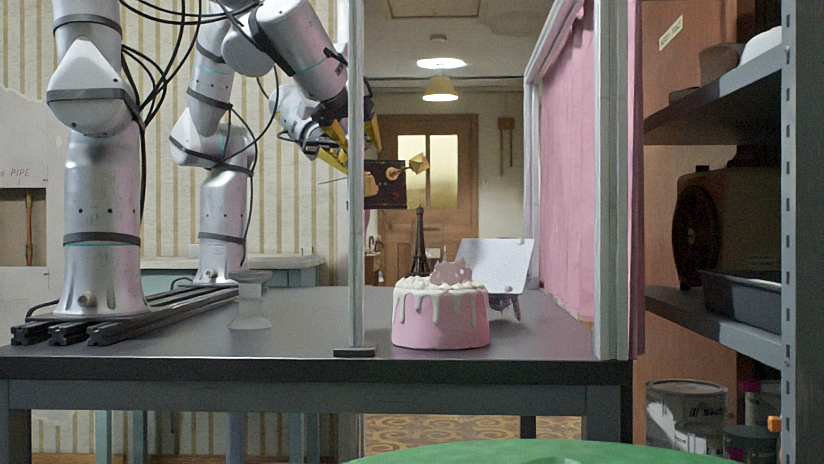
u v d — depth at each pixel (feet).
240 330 4.565
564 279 6.093
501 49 20.739
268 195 9.406
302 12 4.477
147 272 8.242
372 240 25.885
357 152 3.696
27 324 4.100
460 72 23.864
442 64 22.433
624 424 5.658
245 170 6.719
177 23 4.585
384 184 5.618
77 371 3.686
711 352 6.351
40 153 9.551
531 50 20.867
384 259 27.445
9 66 9.563
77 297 4.183
